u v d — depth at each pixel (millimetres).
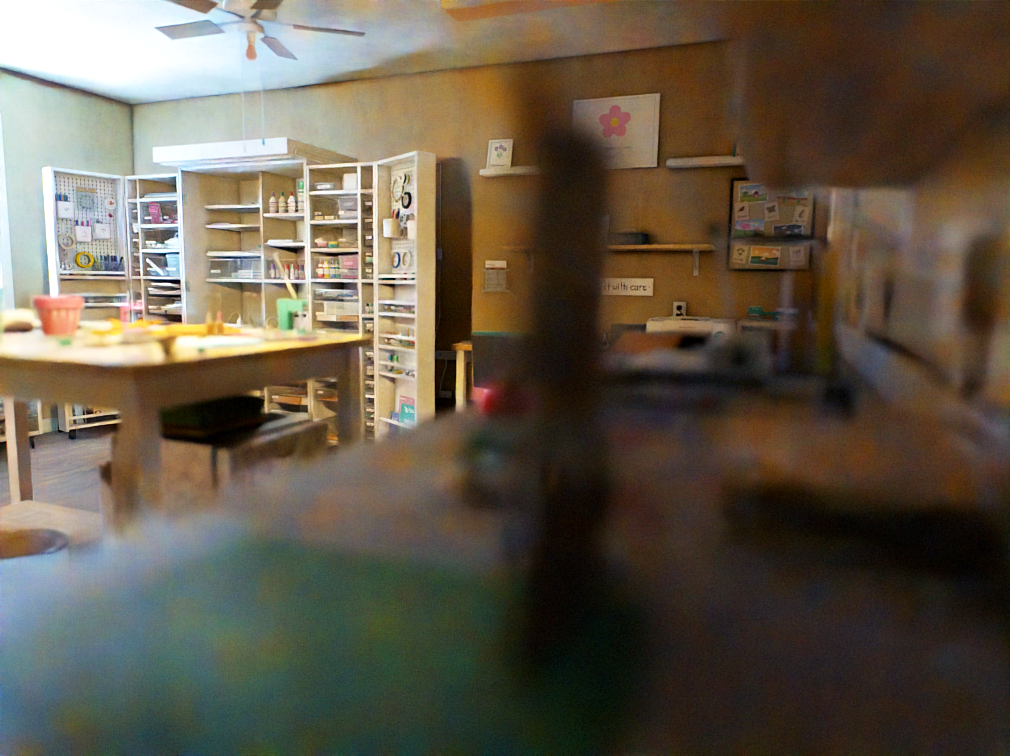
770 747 276
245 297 5233
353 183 4193
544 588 300
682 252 4050
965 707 305
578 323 337
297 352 2121
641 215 4114
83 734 178
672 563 459
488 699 300
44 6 3525
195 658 328
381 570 432
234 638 347
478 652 338
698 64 3908
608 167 393
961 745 279
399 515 545
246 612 375
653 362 1259
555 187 280
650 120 4018
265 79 4739
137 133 5484
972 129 835
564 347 311
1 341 1993
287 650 337
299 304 2496
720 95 3883
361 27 3746
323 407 4552
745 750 274
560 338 303
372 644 344
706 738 281
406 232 4010
